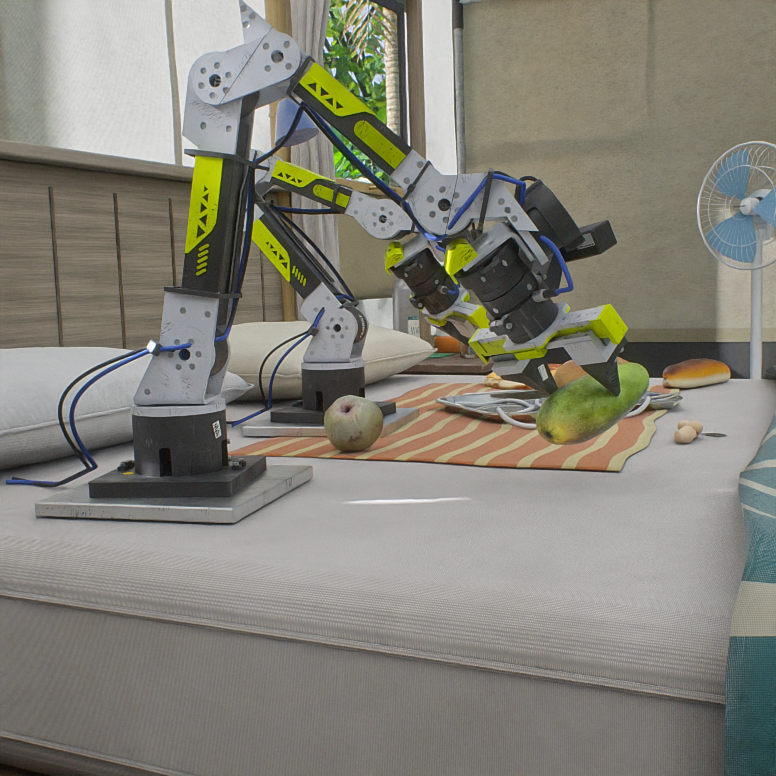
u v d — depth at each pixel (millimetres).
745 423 1399
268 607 747
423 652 686
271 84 931
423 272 1403
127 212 1951
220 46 2396
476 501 964
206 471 983
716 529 832
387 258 1398
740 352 3371
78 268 1834
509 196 918
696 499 944
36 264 1742
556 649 648
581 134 3527
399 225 1387
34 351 1357
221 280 963
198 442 975
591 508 920
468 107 3710
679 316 3446
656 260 3457
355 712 717
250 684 756
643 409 1482
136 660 804
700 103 3343
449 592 702
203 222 955
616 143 3474
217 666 768
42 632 847
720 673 603
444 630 684
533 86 3578
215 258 957
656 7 3375
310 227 2415
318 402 1508
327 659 723
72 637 833
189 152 948
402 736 702
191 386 972
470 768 681
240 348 1770
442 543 814
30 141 1866
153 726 804
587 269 3573
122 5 2086
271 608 745
